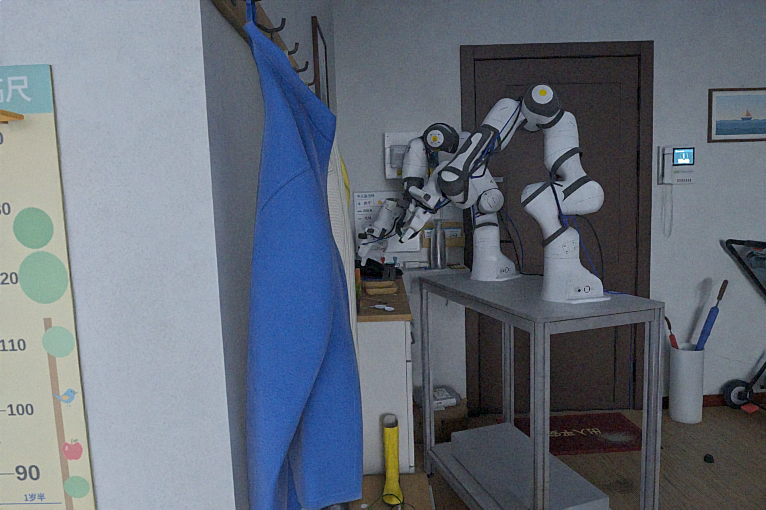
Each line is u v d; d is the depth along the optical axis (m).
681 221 2.913
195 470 0.767
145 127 0.712
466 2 2.778
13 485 0.761
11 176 0.711
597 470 2.373
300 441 0.799
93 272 0.734
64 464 0.758
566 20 2.791
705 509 2.039
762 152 2.873
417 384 3.008
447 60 2.811
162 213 0.725
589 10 2.786
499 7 2.782
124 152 0.716
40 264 0.725
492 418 2.988
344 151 2.861
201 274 0.735
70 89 0.706
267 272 0.764
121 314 0.741
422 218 1.628
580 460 2.470
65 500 0.764
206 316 0.742
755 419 2.827
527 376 3.006
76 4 0.694
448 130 2.060
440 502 2.169
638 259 2.923
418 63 2.812
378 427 1.585
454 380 3.007
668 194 2.896
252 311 0.777
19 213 0.717
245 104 0.917
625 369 3.005
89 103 0.708
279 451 0.755
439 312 2.962
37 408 0.748
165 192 0.722
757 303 2.967
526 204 1.652
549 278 1.655
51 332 0.736
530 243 2.922
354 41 2.798
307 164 0.771
